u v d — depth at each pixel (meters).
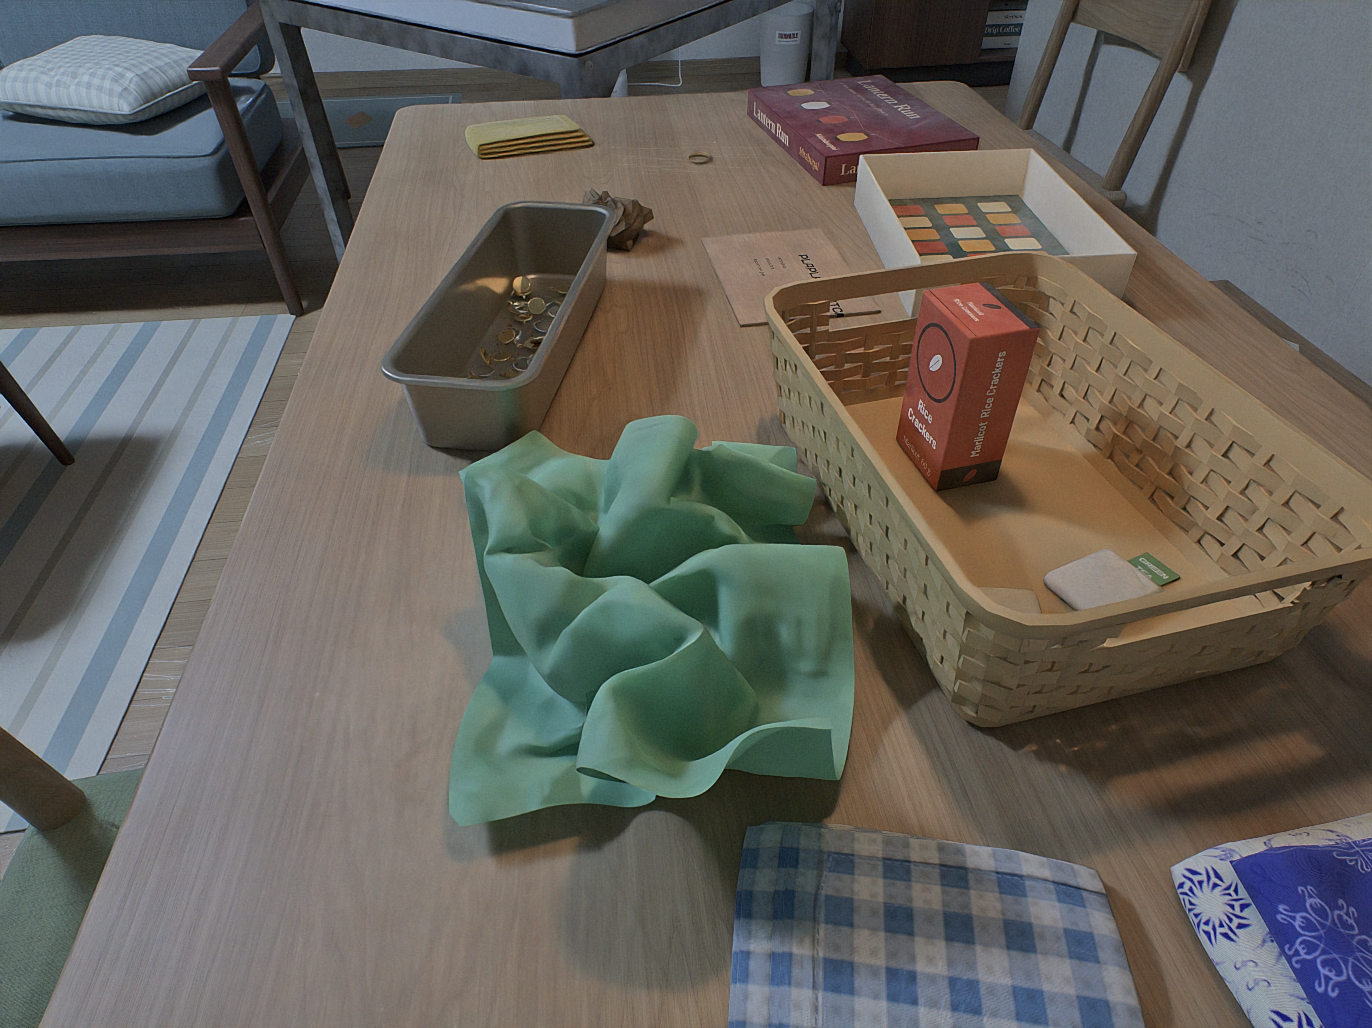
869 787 0.423
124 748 1.278
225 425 1.866
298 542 0.556
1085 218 0.817
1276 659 0.482
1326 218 1.331
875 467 0.450
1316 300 1.360
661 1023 0.347
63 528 1.625
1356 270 1.288
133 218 2.019
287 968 0.364
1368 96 1.250
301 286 2.350
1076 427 0.643
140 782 0.430
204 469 1.754
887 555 0.487
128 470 1.752
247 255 2.489
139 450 1.801
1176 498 0.542
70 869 0.675
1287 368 0.699
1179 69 1.527
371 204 0.959
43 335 2.145
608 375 0.700
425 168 1.038
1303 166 1.365
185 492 1.701
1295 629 0.451
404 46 1.495
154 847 0.404
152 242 2.075
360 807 0.418
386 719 0.455
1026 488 0.587
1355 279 1.291
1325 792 0.422
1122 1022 0.333
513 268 0.803
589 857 0.398
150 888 0.390
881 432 0.635
